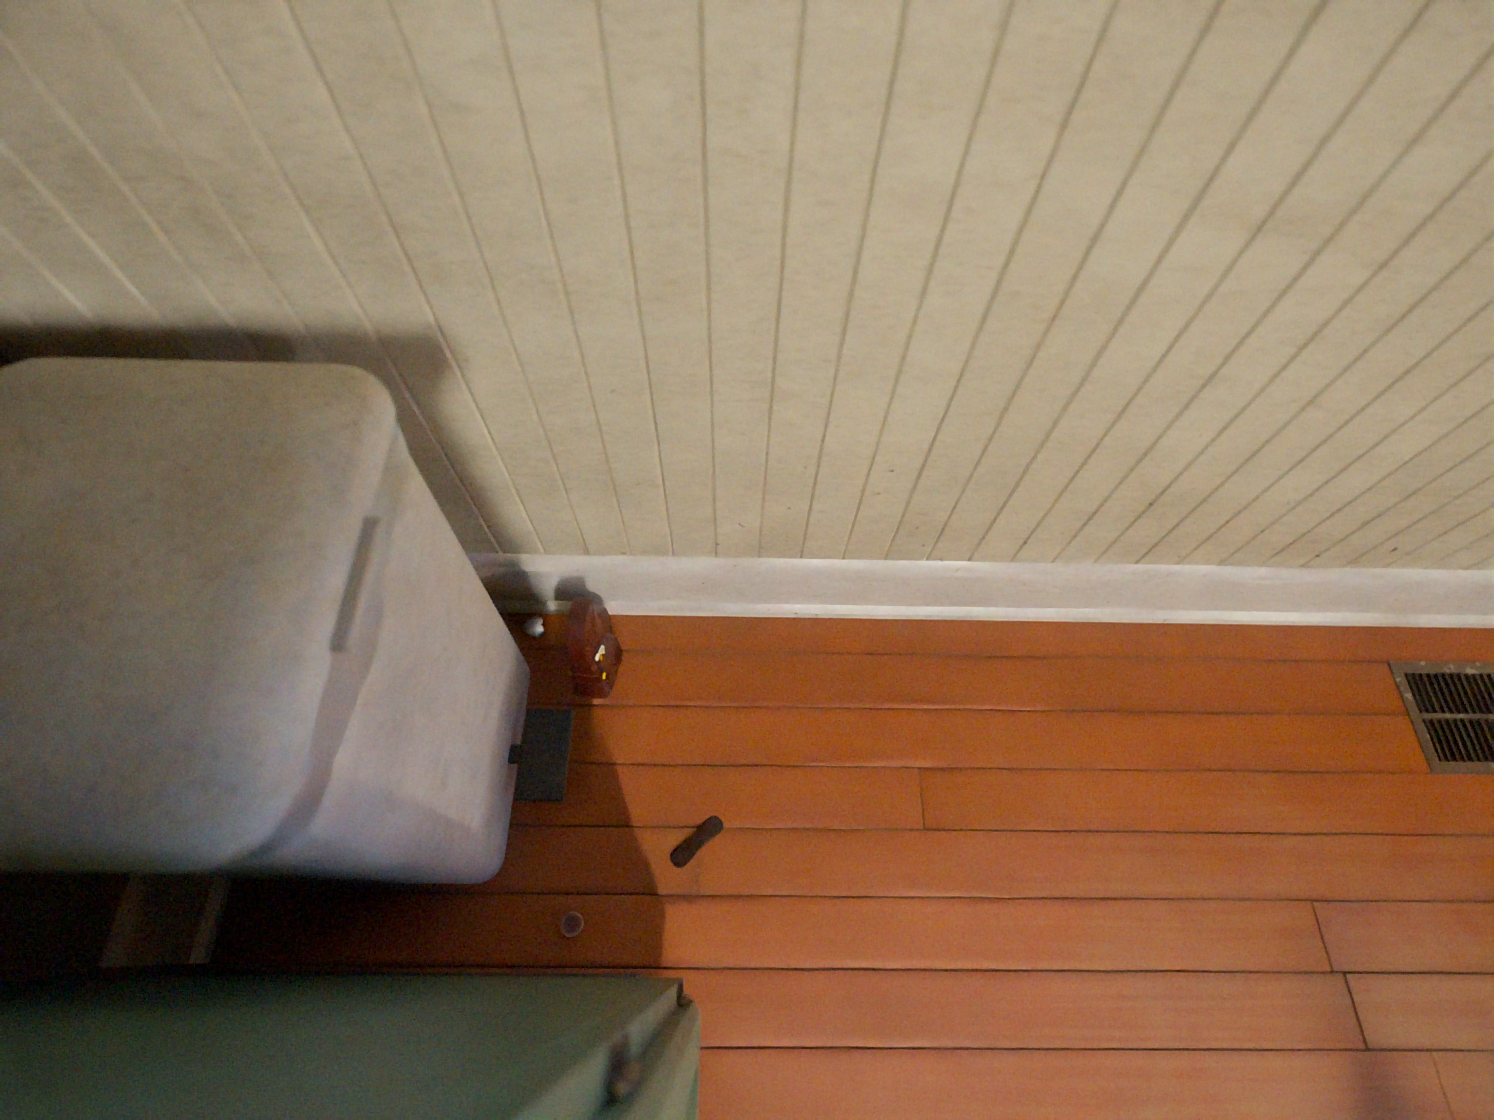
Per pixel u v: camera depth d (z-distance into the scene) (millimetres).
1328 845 966
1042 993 883
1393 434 731
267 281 570
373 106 449
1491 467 781
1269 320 598
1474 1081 854
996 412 705
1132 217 515
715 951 895
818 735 1014
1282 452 759
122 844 395
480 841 825
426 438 747
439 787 689
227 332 618
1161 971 909
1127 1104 837
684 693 1035
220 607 448
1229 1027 872
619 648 1029
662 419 718
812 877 934
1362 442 743
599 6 400
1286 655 1081
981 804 978
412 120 457
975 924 914
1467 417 707
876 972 889
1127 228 522
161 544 466
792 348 630
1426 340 617
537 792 910
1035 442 747
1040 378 662
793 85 439
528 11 403
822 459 775
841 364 647
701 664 1054
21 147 474
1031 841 960
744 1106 827
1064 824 969
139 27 411
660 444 754
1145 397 684
